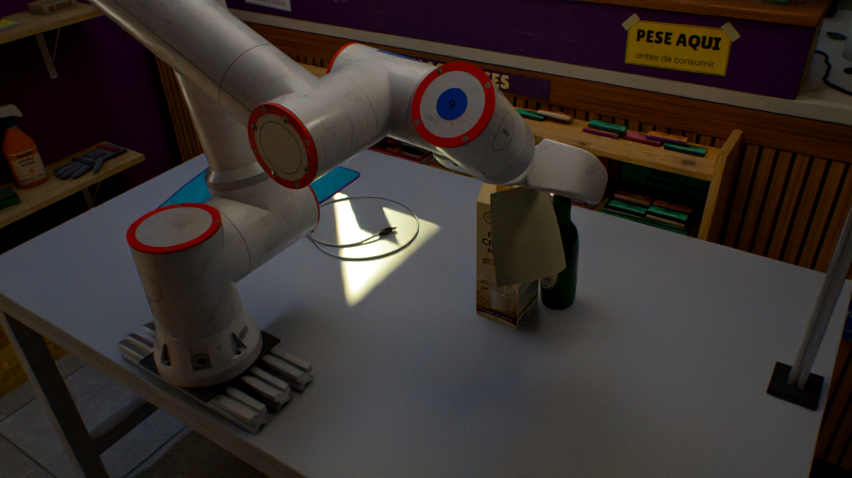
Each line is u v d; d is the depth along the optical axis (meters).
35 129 2.102
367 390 0.941
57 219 2.246
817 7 1.153
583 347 0.995
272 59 0.597
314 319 1.074
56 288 1.173
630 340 1.003
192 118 0.885
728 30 1.204
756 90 1.228
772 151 1.268
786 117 1.224
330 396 0.934
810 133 1.214
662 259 1.170
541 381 0.942
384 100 0.625
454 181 1.436
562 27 1.378
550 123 1.450
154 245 0.817
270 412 0.915
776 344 0.983
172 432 1.812
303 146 0.563
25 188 2.033
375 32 1.656
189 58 0.607
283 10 1.790
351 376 0.965
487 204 0.944
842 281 0.796
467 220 1.303
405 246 1.237
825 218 1.273
